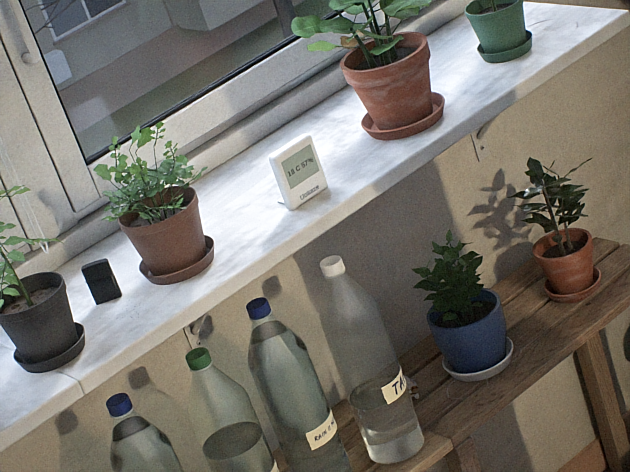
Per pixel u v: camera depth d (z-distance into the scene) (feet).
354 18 8.614
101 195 7.869
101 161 7.836
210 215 7.698
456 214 9.157
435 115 7.760
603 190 9.858
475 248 9.291
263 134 8.322
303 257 8.550
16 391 6.768
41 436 7.774
